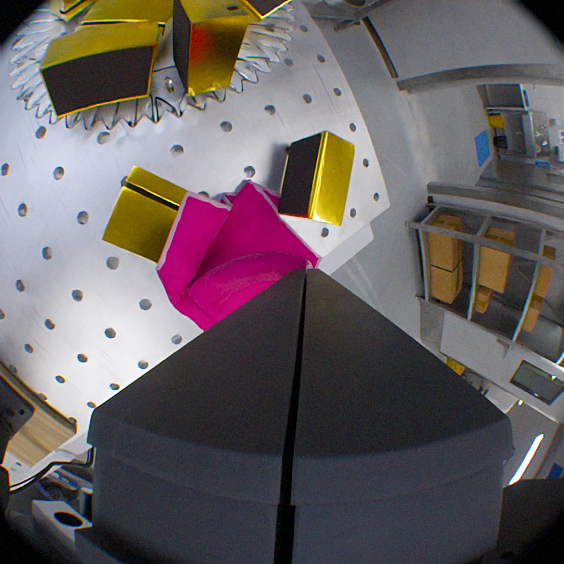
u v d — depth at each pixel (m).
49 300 0.146
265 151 0.210
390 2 0.463
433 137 1.507
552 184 1.317
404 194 1.489
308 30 0.170
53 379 0.159
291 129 0.213
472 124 1.883
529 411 2.466
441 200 1.571
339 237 0.287
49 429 0.150
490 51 0.447
